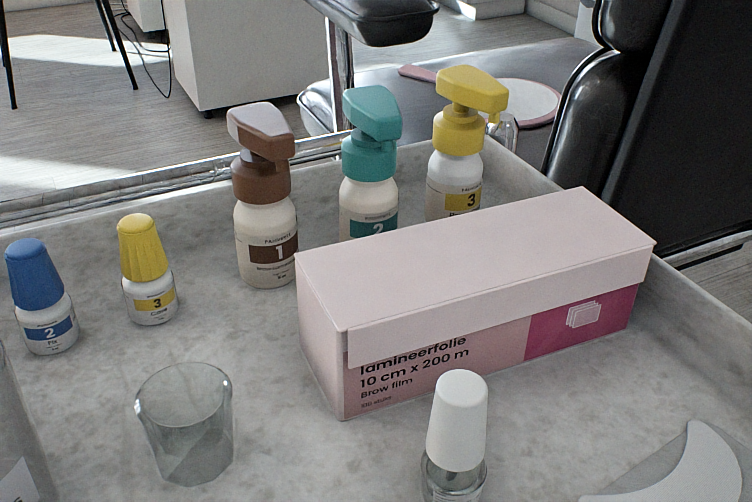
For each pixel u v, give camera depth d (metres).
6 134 2.234
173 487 0.242
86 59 2.774
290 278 0.332
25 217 0.357
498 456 0.254
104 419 0.266
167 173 0.383
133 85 2.527
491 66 0.962
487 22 3.204
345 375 0.252
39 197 0.360
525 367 0.291
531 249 0.276
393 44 0.552
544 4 3.202
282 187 0.305
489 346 0.276
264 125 0.283
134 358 0.292
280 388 0.280
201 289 0.330
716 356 0.288
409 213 0.386
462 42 2.982
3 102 2.433
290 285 0.333
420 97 0.872
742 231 0.759
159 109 2.400
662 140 0.483
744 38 0.451
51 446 0.255
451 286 0.256
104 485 0.242
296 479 0.245
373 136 0.296
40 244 0.275
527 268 0.266
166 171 0.383
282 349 0.298
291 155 0.282
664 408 0.273
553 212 0.298
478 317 0.259
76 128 2.275
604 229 0.288
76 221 0.326
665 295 0.305
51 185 1.979
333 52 0.655
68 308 0.290
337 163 0.374
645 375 0.288
